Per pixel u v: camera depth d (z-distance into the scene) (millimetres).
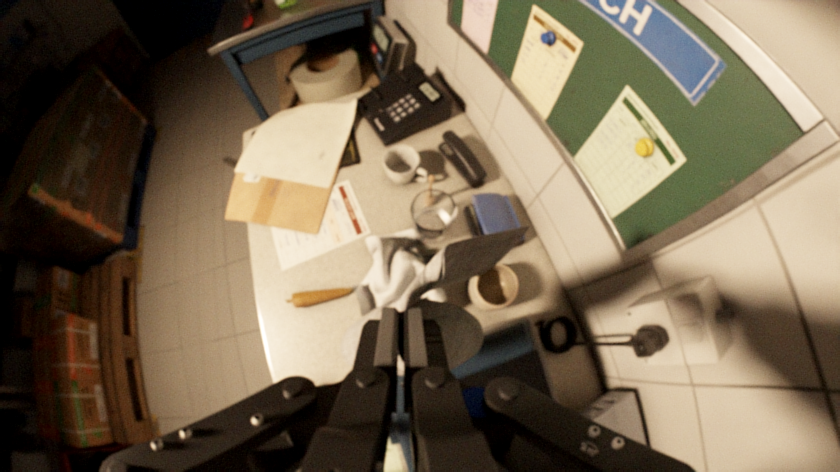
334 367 472
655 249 239
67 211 914
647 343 216
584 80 278
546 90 355
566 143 359
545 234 520
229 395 1084
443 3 553
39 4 993
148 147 1848
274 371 473
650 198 237
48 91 1721
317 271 552
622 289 331
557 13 264
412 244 552
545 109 375
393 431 322
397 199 605
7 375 648
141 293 1335
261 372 1132
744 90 90
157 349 1185
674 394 219
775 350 82
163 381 1106
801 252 66
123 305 1304
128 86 2330
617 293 343
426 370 68
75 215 972
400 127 646
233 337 1208
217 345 1193
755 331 109
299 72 1383
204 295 1308
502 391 56
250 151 697
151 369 1134
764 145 86
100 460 714
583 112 302
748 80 83
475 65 551
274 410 52
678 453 182
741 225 130
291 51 1815
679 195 195
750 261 121
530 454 53
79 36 1679
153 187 1674
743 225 127
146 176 1726
